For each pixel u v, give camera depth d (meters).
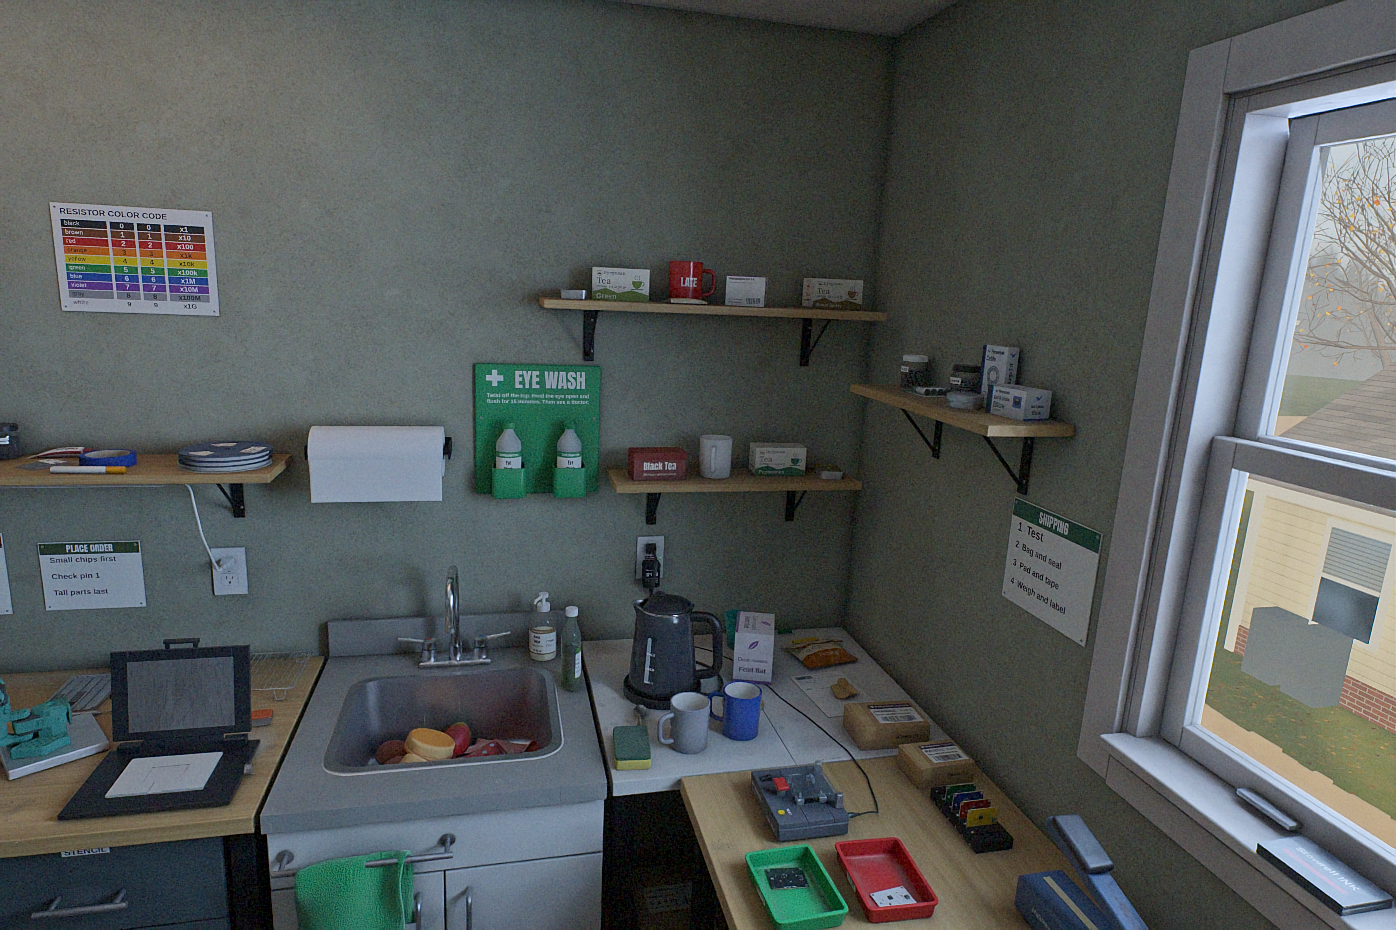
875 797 1.549
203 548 1.910
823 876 1.298
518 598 2.112
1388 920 0.917
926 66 1.884
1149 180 1.244
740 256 2.052
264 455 1.775
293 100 1.756
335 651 2.002
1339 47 0.947
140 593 1.897
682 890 2.143
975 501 1.702
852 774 1.619
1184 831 1.168
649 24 1.886
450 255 1.896
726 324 2.081
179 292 1.782
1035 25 1.503
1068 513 1.425
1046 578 1.478
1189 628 1.226
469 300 1.927
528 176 1.897
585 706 1.830
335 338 1.878
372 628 2.011
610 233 1.967
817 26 1.968
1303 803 1.056
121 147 1.703
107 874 1.402
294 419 1.895
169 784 1.457
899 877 1.335
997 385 1.490
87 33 1.648
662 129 1.943
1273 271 1.128
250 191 1.775
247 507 1.913
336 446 1.807
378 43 1.769
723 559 2.221
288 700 1.796
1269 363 1.135
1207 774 1.187
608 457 2.086
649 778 1.576
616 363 2.039
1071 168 1.412
